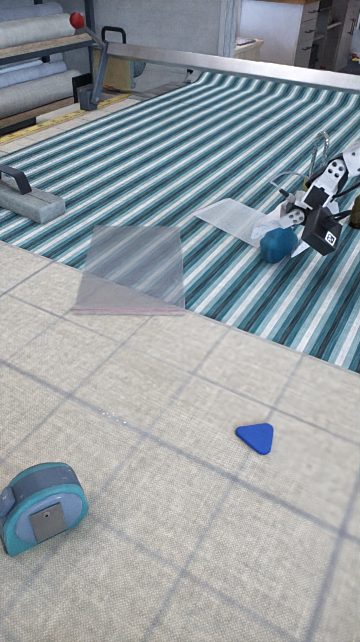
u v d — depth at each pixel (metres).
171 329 0.608
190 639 0.339
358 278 0.710
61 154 1.080
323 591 0.367
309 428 0.489
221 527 0.404
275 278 0.704
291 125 1.296
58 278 0.692
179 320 0.622
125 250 0.756
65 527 0.384
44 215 0.808
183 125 1.270
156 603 0.357
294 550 0.391
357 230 0.829
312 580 0.373
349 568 0.381
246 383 0.537
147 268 0.717
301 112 1.401
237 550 0.390
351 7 5.274
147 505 0.418
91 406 0.505
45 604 0.355
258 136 1.214
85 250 0.753
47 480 0.365
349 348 0.586
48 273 0.701
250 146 1.154
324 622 0.350
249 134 1.225
